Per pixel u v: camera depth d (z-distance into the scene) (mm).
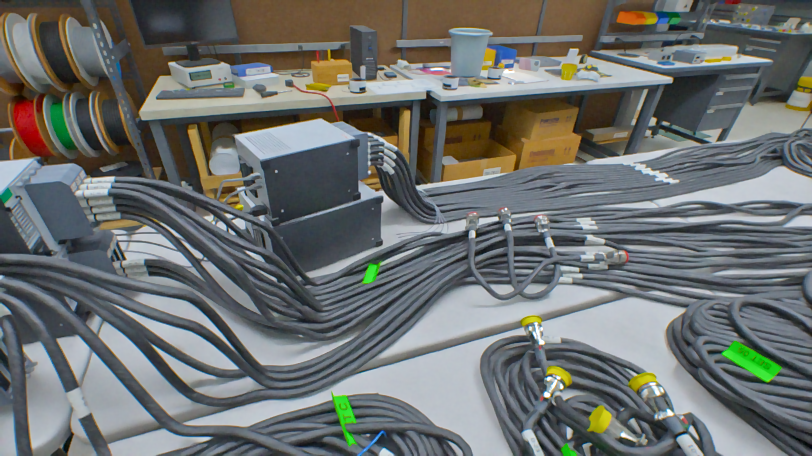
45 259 650
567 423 701
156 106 1960
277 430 682
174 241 873
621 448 586
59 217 836
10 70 1871
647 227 1273
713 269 1183
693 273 1110
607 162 1797
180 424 679
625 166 1734
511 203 1428
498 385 788
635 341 921
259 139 971
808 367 731
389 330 898
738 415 765
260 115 2127
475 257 1129
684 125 3486
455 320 964
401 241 1124
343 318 903
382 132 2836
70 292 668
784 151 1804
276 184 913
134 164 2421
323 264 1115
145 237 1228
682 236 1270
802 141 1927
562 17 3261
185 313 965
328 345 892
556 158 2990
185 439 709
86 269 641
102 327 923
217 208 866
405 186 1357
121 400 769
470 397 791
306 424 687
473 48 2509
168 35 2141
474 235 1143
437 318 969
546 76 2719
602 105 3925
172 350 749
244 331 921
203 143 2866
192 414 767
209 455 651
